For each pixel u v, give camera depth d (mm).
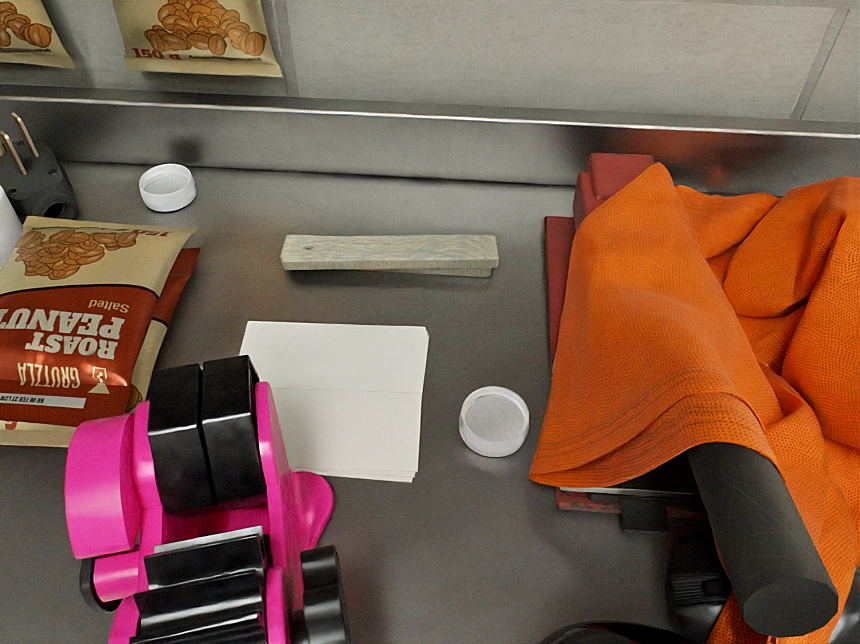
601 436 354
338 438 438
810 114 578
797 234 491
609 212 458
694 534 381
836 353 407
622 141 562
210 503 323
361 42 560
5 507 410
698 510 398
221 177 604
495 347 487
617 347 361
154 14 513
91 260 468
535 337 493
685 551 374
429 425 447
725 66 553
